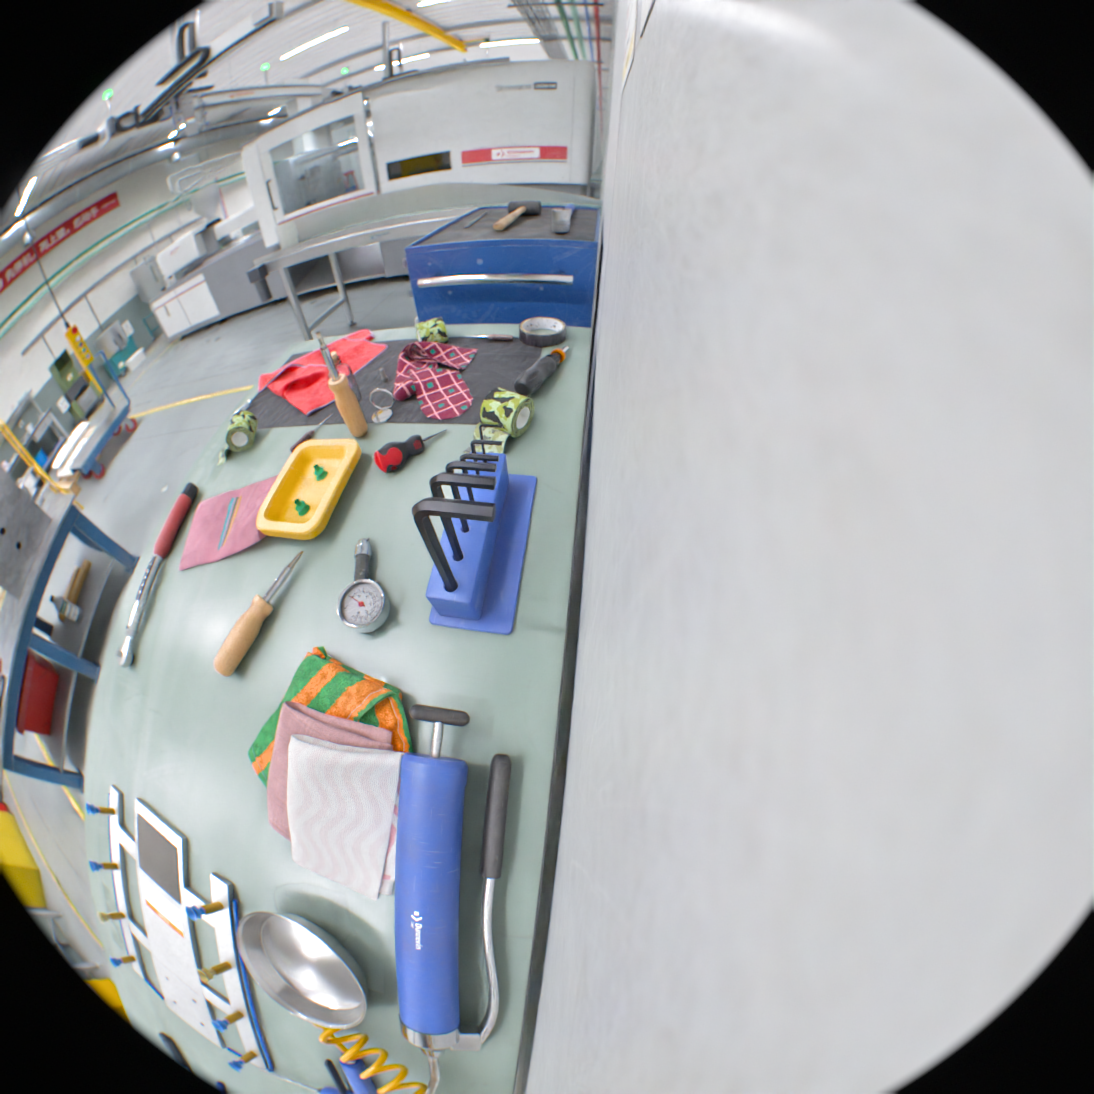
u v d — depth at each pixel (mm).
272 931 140
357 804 228
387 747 264
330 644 331
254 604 318
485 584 362
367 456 469
